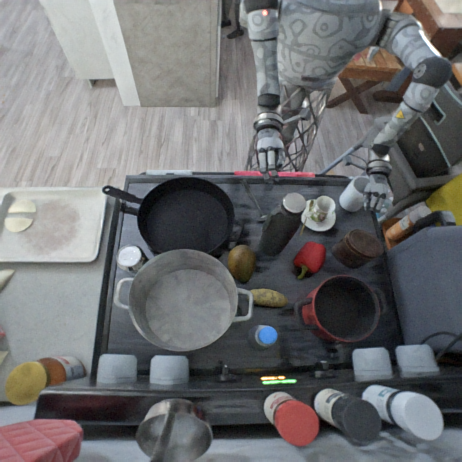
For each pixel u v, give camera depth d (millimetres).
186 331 682
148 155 2045
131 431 433
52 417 379
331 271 769
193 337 676
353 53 728
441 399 410
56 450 253
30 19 2820
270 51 550
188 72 1970
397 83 2404
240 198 858
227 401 401
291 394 408
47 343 654
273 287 744
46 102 2267
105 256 761
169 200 838
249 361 661
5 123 2148
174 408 288
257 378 541
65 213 810
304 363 663
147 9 1550
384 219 1278
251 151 1289
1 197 826
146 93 2133
